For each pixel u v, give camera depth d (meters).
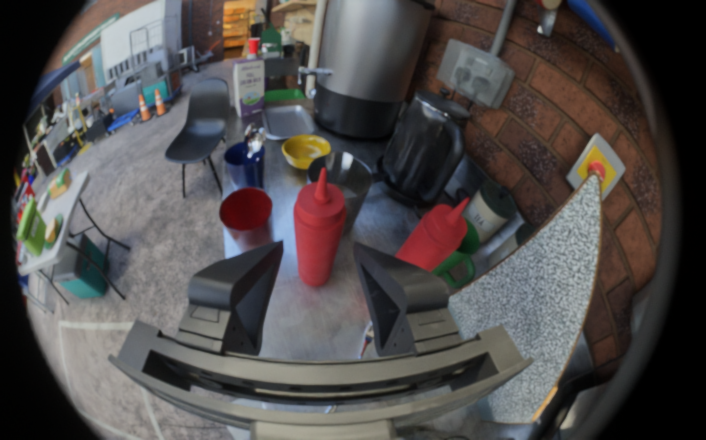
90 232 0.897
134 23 1.348
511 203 0.368
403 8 0.299
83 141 1.477
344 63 0.427
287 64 1.439
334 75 0.463
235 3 4.921
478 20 0.314
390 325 0.098
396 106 0.540
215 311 0.060
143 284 0.903
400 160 0.409
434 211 0.208
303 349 0.245
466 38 0.378
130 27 1.344
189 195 1.438
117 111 1.903
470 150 0.511
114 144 1.676
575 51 0.135
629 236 0.121
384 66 0.420
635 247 0.101
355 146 0.566
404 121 0.381
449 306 0.288
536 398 0.105
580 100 0.183
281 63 1.411
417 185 0.419
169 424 0.399
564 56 0.169
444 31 0.428
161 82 2.036
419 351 0.057
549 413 0.137
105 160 1.456
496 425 0.161
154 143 1.790
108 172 1.359
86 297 0.576
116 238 0.999
